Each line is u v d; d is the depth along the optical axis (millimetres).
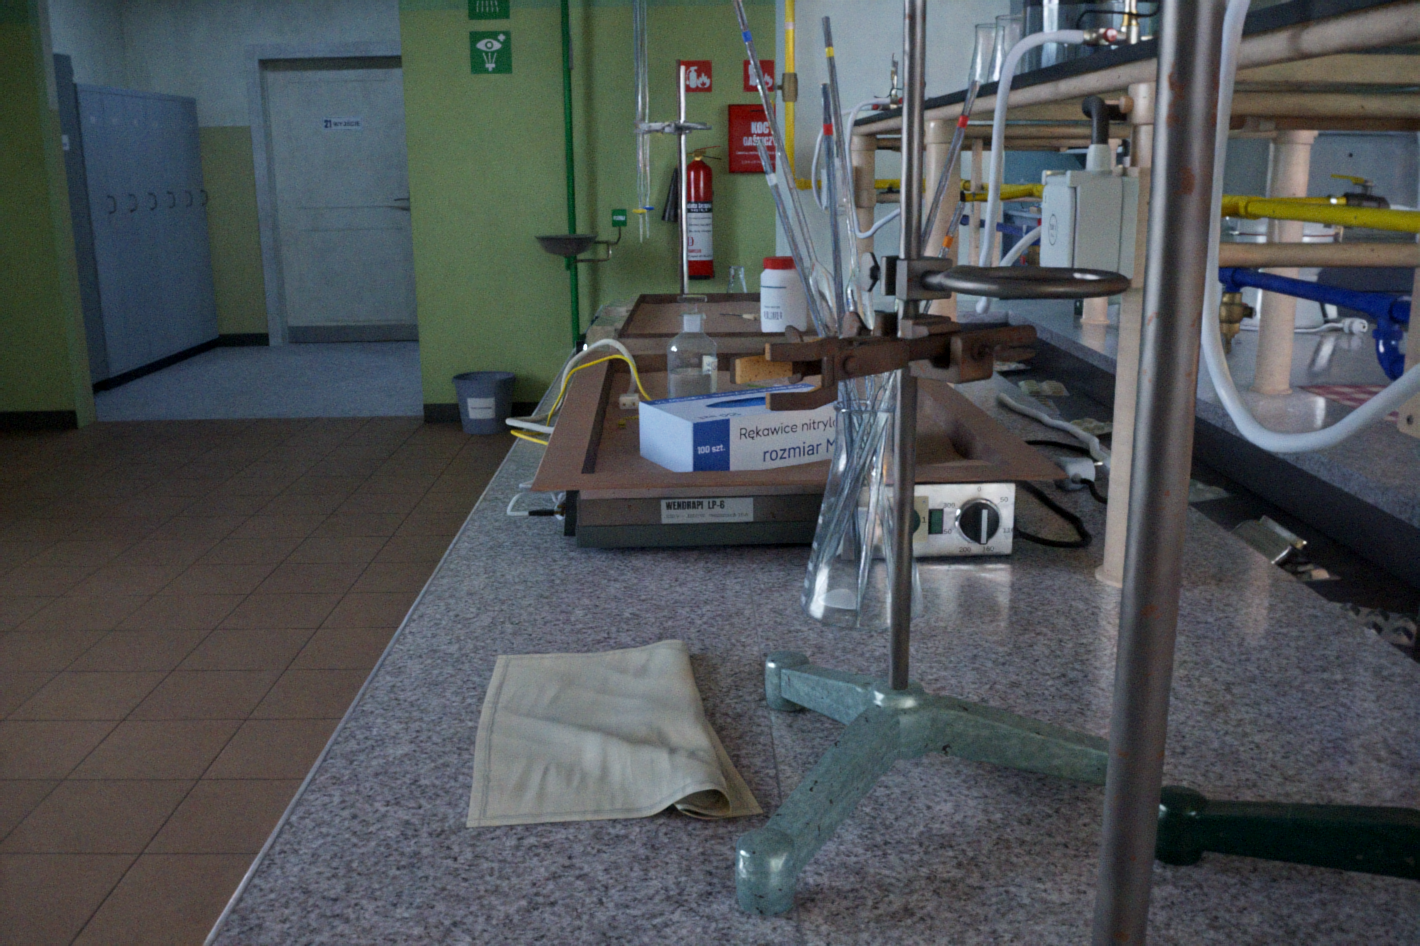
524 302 6158
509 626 1037
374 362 8302
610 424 1570
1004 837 701
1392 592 1379
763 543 1227
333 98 8866
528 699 891
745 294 2772
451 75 5884
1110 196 1010
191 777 2620
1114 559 1119
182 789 2568
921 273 663
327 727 2859
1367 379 2163
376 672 945
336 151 8959
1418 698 870
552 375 6251
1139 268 1032
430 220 6050
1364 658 943
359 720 861
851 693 769
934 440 1460
